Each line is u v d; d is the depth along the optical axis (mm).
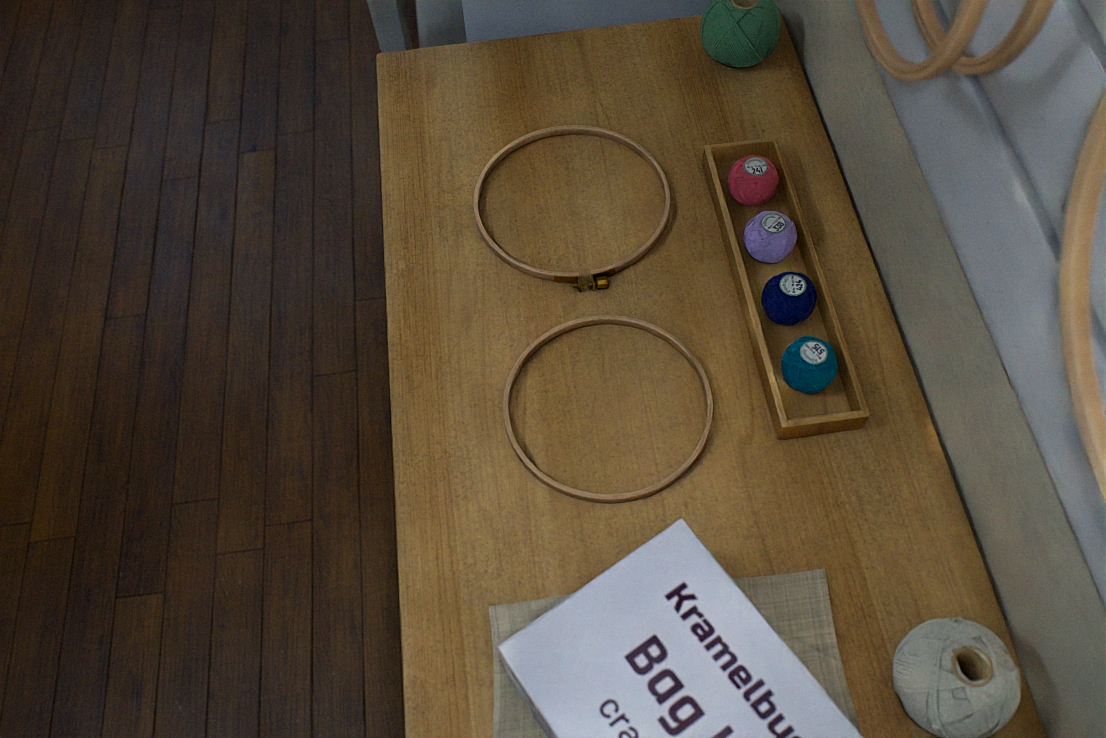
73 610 1562
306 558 1592
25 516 1651
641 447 764
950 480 739
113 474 1685
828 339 801
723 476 748
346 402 1739
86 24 2301
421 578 716
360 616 1538
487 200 900
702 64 980
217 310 1855
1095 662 584
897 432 761
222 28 2271
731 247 834
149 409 1749
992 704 595
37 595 1578
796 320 792
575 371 802
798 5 977
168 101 2153
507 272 856
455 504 746
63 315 1864
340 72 2177
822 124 933
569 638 603
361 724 1453
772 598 697
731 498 738
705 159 893
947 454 760
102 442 1718
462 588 711
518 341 819
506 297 843
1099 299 504
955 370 727
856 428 760
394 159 931
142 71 2207
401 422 784
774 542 719
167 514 1642
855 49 841
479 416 784
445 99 969
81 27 2296
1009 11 555
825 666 671
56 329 1848
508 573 716
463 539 731
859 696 660
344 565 1583
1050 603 629
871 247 865
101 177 2045
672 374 796
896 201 796
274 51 2222
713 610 609
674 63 982
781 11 1034
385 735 1444
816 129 928
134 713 1475
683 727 574
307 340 1811
